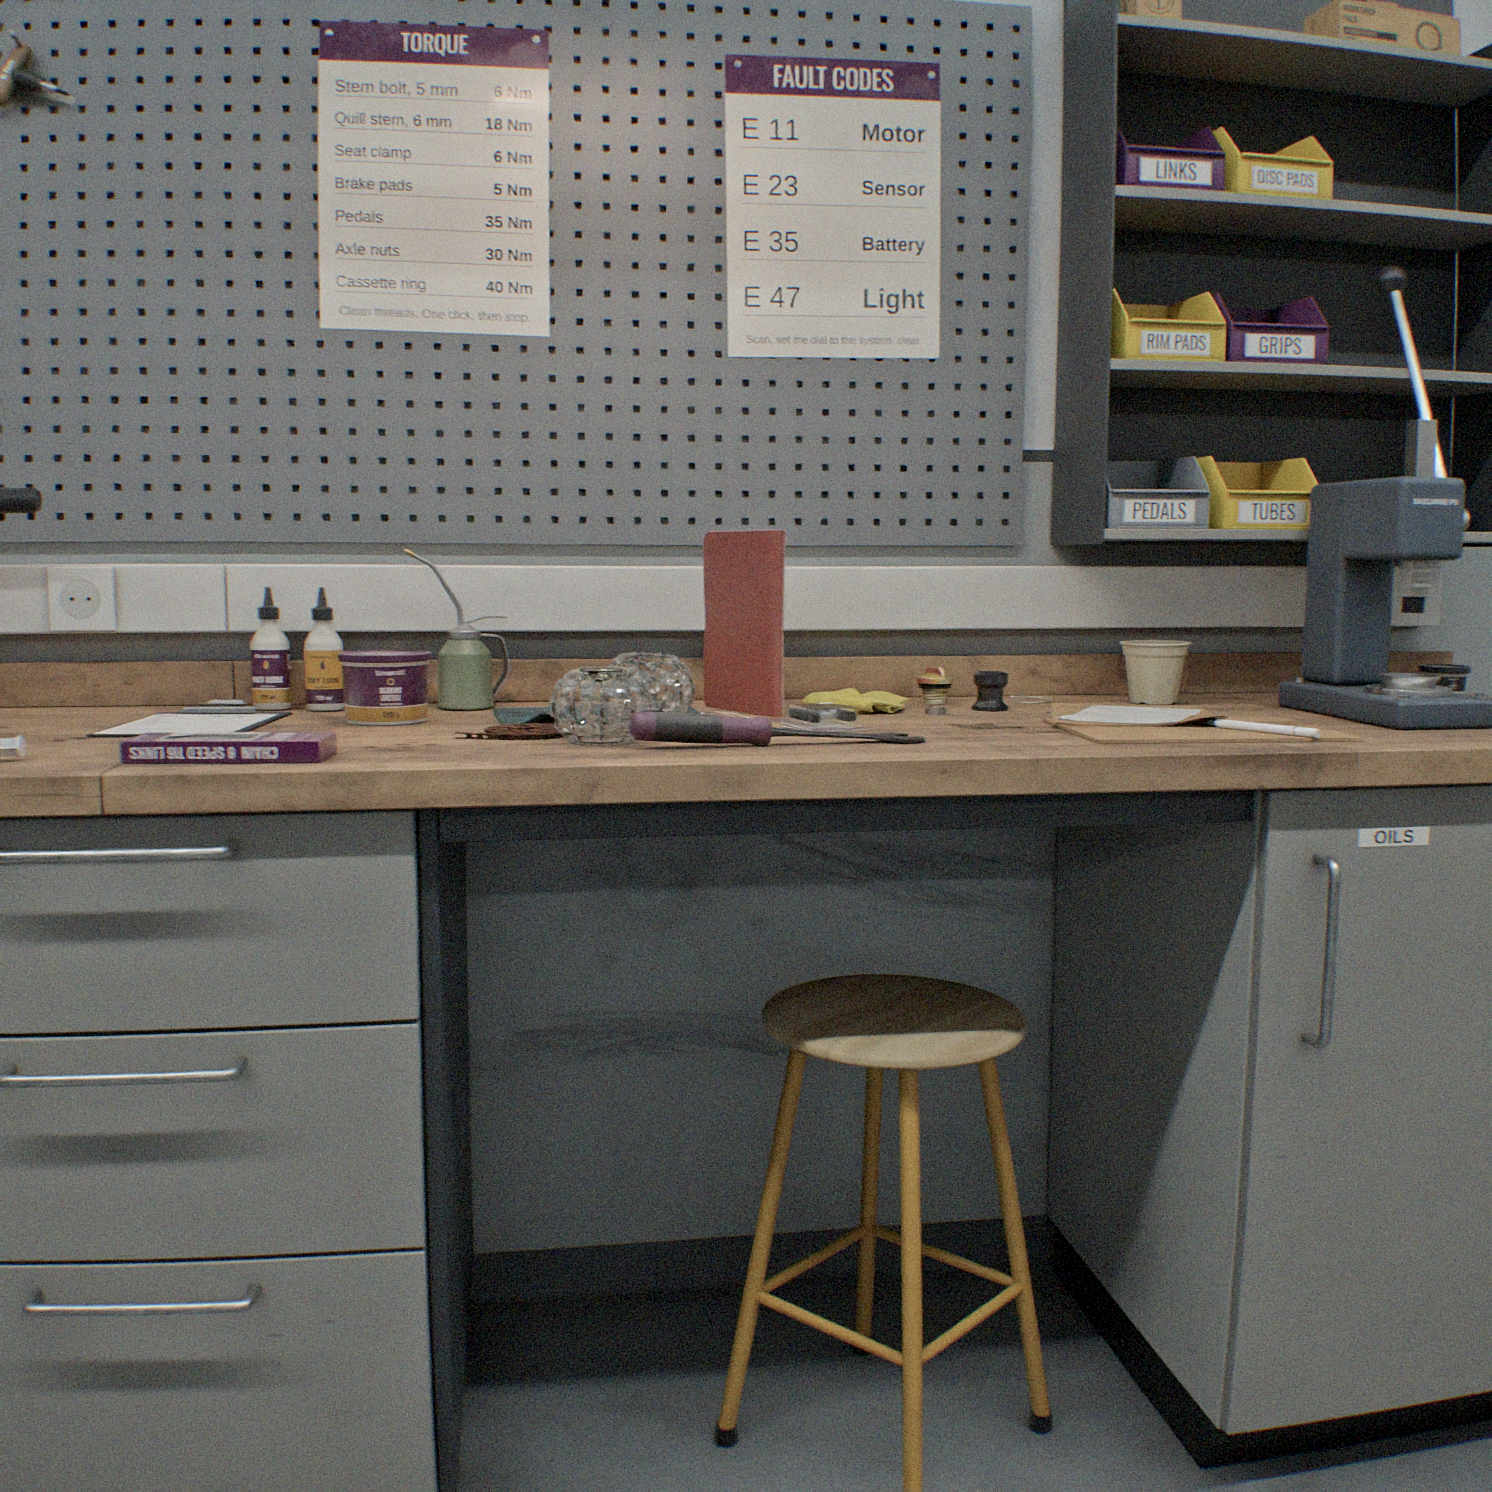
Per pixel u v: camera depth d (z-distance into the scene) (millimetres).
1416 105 2065
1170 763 1466
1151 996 1808
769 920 2091
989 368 2022
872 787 1423
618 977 2068
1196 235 2040
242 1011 1384
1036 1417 1778
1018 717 1799
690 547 2007
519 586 1926
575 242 1918
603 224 1921
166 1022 1375
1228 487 2076
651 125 1914
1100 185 1867
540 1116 2077
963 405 2023
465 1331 1792
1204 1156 1669
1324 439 2107
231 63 1826
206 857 1321
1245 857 1564
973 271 2002
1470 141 2048
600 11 1886
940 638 2077
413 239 1887
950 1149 2178
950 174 1980
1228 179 1879
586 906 2049
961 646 2083
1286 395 2090
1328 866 1499
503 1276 2097
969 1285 2155
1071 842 2066
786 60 1929
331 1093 1407
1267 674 2135
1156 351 1868
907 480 2024
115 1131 1380
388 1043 1409
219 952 1374
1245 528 1918
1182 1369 1724
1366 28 1905
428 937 1423
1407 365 1839
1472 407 2084
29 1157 1371
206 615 1872
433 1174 1453
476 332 1913
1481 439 2066
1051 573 2033
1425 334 2110
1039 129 2007
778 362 1977
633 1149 2104
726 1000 2097
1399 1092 1582
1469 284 2076
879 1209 2173
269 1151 1405
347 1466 1457
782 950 2100
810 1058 2127
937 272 1994
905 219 1978
